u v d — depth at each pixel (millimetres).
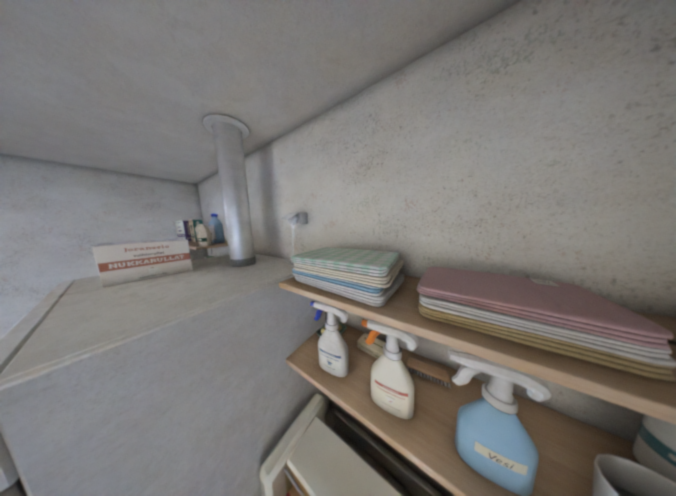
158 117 521
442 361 415
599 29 231
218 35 303
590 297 203
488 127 309
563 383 150
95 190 938
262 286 407
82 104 459
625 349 148
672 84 208
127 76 379
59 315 294
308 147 578
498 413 220
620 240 244
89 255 934
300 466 392
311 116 537
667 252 225
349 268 304
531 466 205
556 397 306
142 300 346
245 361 368
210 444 317
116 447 221
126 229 1039
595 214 254
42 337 234
